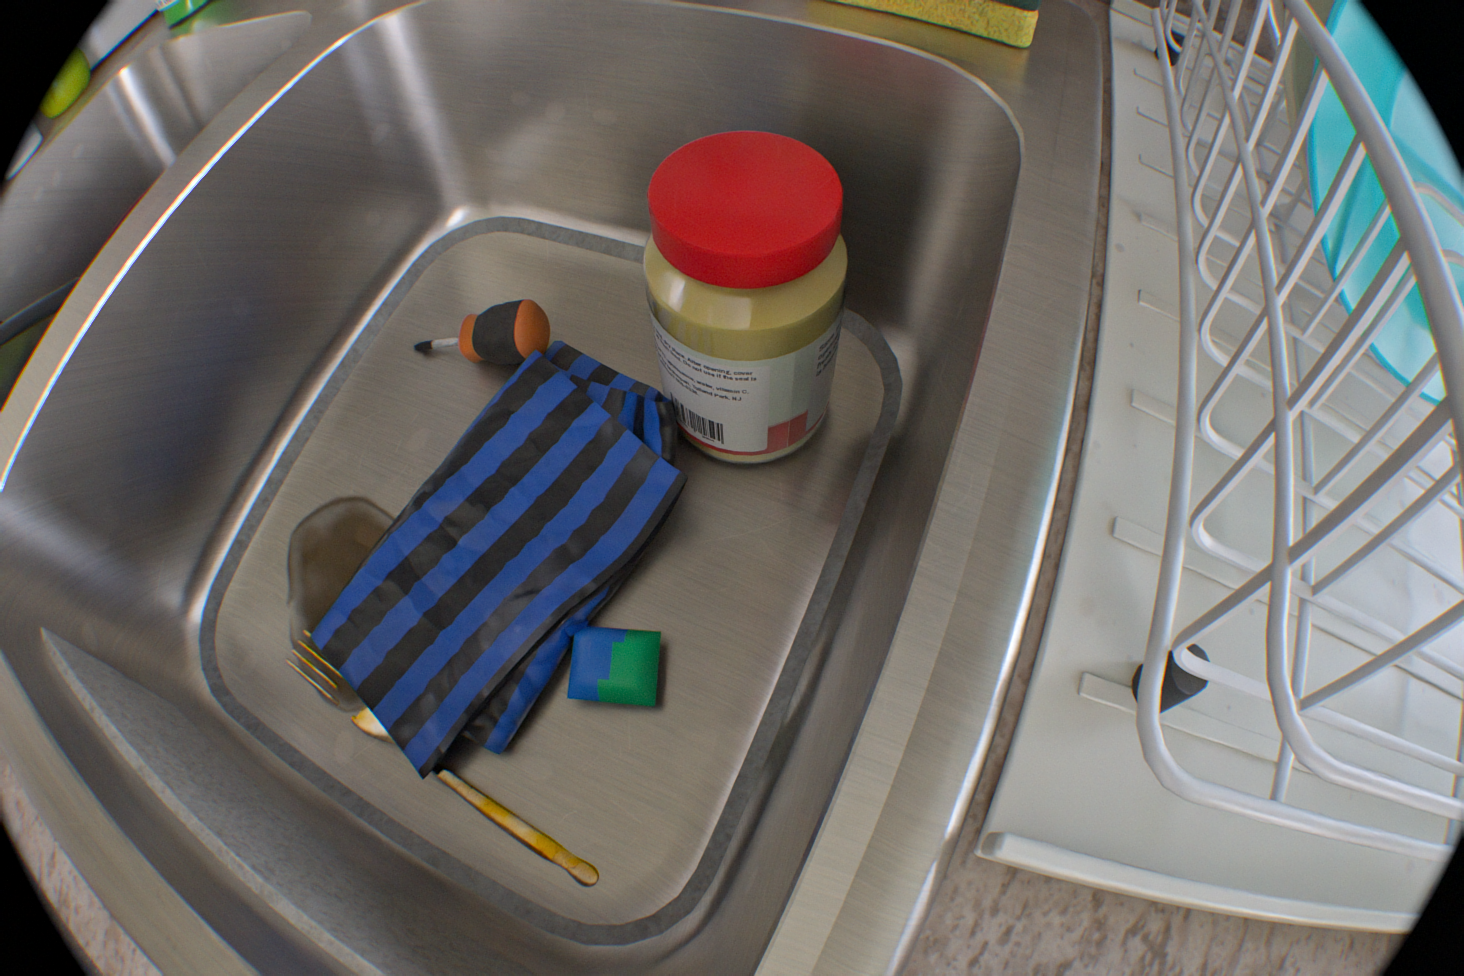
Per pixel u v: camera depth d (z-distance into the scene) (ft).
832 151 1.091
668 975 0.748
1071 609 0.535
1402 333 0.492
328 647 1.061
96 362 0.776
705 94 1.081
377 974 0.530
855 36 0.890
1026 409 0.610
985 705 0.505
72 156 1.242
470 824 1.012
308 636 1.087
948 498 0.579
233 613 1.149
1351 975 0.366
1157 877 0.407
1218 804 0.391
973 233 0.977
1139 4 0.946
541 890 0.964
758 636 1.136
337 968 0.514
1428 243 0.174
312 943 0.532
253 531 1.206
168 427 0.973
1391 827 0.417
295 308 1.194
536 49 1.096
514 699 1.044
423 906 0.817
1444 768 0.368
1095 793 0.474
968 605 0.540
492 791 1.037
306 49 0.995
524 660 1.060
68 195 1.295
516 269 1.466
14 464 0.647
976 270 0.937
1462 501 0.488
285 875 0.617
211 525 1.135
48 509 0.734
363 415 1.326
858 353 1.340
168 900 0.425
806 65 0.966
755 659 1.119
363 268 1.336
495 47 1.114
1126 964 0.421
